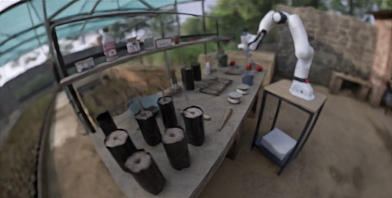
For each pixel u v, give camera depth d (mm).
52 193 776
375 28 896
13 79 4039
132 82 4017
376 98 1241
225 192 996
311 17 2080
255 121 1839
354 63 1750
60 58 437
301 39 655
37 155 1080
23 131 1553
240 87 948
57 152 1391
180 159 420
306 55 636
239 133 1113
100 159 1372
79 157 1377
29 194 488
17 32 880
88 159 1362
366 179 503
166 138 396
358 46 1503
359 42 1439
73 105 975
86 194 914
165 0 2868
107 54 575
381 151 585
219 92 1025
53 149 1440
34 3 608
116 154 381
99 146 579
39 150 1225
